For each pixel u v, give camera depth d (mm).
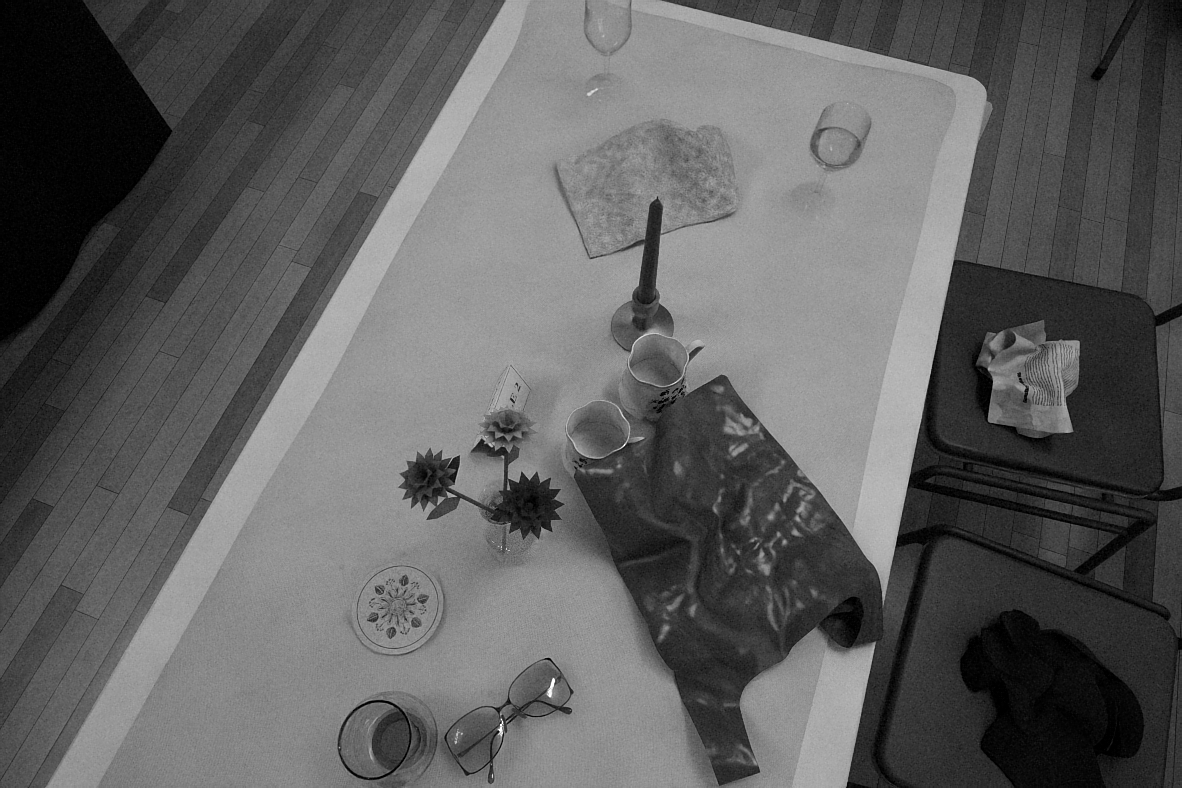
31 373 1802
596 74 1173
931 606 1131
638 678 818
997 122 2103
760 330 991
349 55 2218
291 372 971
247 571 860
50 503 1672
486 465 918
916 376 964
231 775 780
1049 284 1358
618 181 1050
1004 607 1130
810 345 977
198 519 1656
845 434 924
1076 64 2190
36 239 1755
